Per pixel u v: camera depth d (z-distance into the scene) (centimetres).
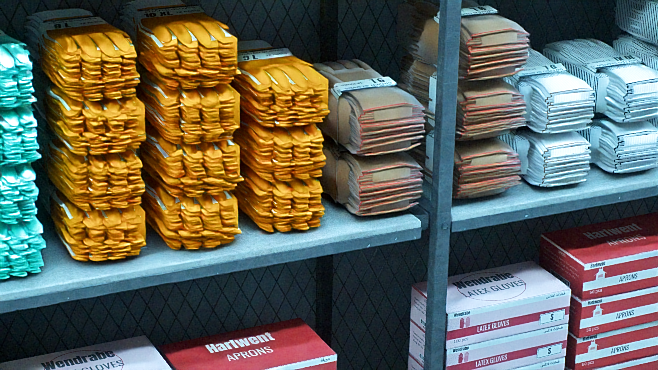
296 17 273.1
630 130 257.8
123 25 237.6
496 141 248.9
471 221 246.0
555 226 314.9
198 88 223.1
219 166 224.6
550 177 252.0
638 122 260.2
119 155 222.2
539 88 249.4
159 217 231.6
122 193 221.4
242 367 240.8
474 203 248.7
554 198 251.8
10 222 215.4
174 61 218.0
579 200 253.9
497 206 247.7
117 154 221.6
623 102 253.9
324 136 248.6
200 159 224.0
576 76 262.0
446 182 241.2
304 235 236.0
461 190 245.4
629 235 273.0
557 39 298.7
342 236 236.8
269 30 271.8
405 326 307.6
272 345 247.7
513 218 249.4
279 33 272.8
